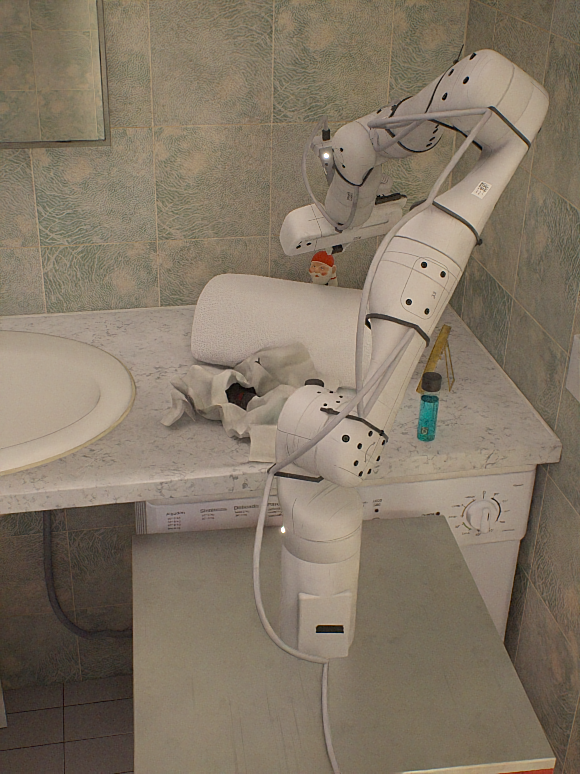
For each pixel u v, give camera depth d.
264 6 1.691
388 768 1.088
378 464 1.469
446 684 1.196
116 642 2.264
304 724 1.138
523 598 1.711
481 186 1.137
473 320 1.841
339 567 1.169
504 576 1.682
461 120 1.145
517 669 1.759
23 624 2.191
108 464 1.440
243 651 1.236
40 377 1.714
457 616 1.300
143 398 1.607
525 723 1.147
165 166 1.784
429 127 1.256
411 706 1.165
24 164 1.735
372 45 1.756
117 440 1.496
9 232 1.785
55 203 1.777
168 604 1.307
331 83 1.773
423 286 1.102
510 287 1.669
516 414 1.592
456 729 1.137
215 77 1.729
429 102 1.192
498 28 1.641
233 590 1.334
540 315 1.566
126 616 2.236
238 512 1.498
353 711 1.156
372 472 1.473
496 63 1.119
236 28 1.699
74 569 2.149
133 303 1.893
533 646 1.684
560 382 1.516
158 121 1.745
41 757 2.107
